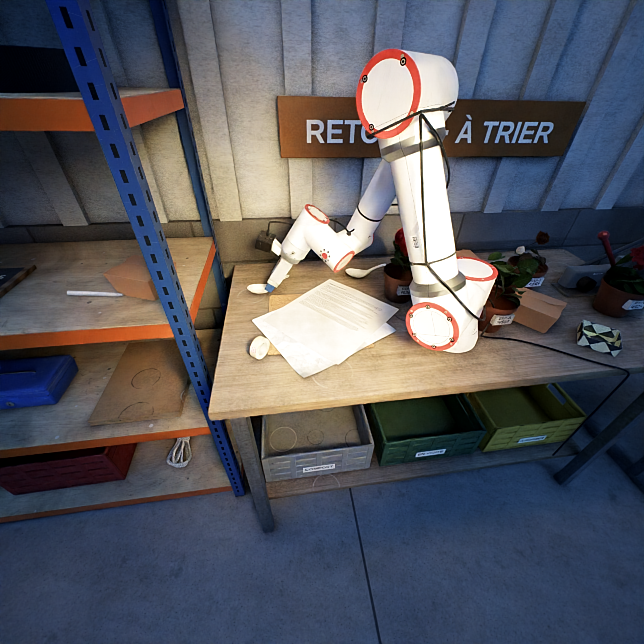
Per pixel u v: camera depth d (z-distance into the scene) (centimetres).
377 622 100.3
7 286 79.2
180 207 104.3
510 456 125.1
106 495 119.4
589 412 166.4
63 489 120.8
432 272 59.5
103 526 119.8
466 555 115.0
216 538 117.5
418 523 123.0
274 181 103.5
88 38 40.6
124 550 114.0
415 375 74.0
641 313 96.3
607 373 77.6
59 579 107.1
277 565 111.4
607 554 116.2
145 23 76.5
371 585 107.6
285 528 120.6
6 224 99.3
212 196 103.6
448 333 62.5
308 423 134.1
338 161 102.5
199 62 80.8
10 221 99.5
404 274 100.9
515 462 123.5
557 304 86.9
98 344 125.1
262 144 96.3
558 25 86.8
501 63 92.3
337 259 81.1
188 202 103.7
